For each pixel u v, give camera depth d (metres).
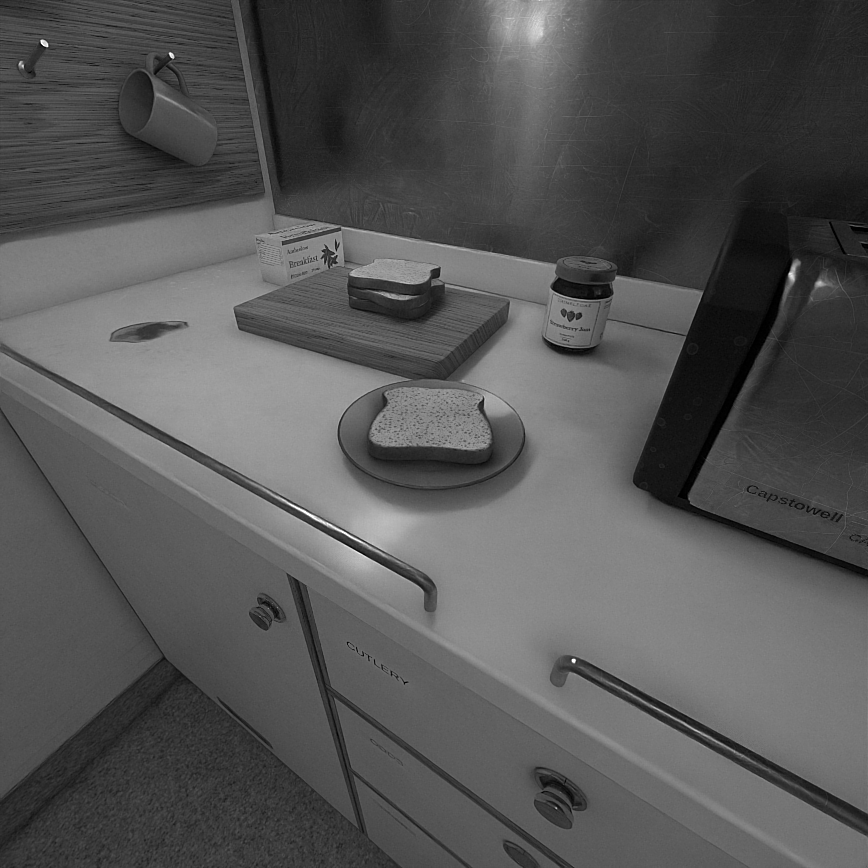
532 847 0.372
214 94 0.716
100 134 0.611
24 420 0.574
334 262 0.779
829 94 0.439
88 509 0.643
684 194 0.537
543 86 0.558
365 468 0.349
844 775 0.207
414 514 0.332
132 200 0.668
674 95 0.498
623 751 0.213
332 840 0.865
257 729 0.835
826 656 0.252
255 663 0.571
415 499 0.344
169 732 1.005
